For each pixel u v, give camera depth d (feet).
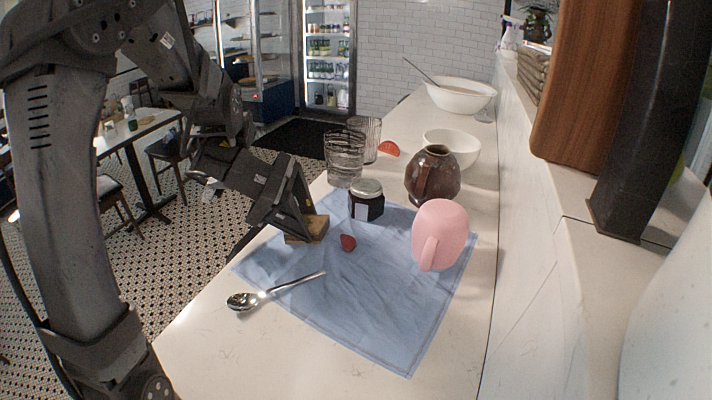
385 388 0.898
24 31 0.226
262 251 1.464
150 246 5.500
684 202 0.618
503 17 4.197
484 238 1.569
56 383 2.433
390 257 1.450
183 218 6.375
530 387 0.490
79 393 0.372
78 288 0.361
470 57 8.298
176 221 6.268
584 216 0.558
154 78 0.758
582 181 0.699
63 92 0.305
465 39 8.050
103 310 0.417
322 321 1.137
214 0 8.349
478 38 7.852
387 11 8.547
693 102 0.272
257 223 1.309
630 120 0.415
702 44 0.210
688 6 0.195
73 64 0.308
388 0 8.315
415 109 3.496
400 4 8.247
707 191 0.189
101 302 0.416
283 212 1.351
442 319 1.141
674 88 0.289
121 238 5.613
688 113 0.288
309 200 1.528
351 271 1.373
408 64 9.298
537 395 0.439
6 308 3.095
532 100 1.433
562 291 0.450
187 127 0.911
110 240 5.513
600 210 0.518
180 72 0.769
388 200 1.868
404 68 9.432
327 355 1.011
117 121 5.355
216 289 1.240
